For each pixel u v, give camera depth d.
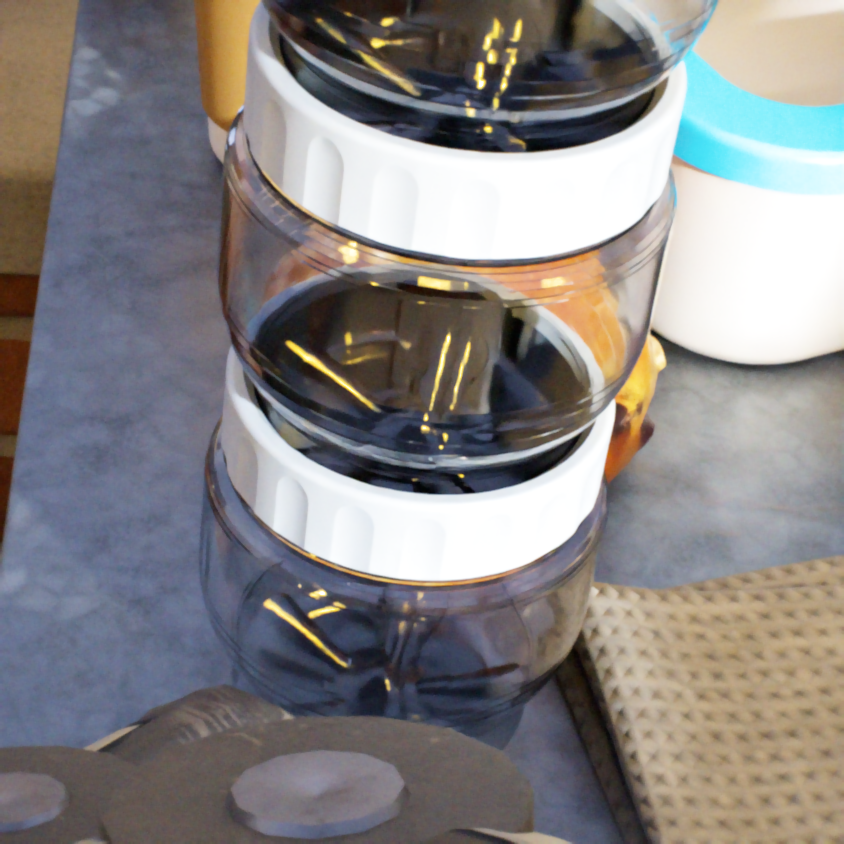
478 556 0.401
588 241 0.361
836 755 0.465
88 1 0.699
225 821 0.085
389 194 0.350
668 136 0.365
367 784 0.087
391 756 0.091
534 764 0.467
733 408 0.572
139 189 0.619
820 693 0.478
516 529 0.400
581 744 0.473
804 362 0.591
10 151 0.807
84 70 0.666
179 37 0.688
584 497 0.415
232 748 0.092
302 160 0.356
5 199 0.805
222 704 0.154
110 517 0.512
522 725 0.475
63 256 0.590
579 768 0.467
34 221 0.812
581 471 0.404
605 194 0.356
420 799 0.087
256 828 0.084
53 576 0.495
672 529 0.531
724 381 0.580
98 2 0.699
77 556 0.500
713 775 0.455
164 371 0.557
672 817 0.442
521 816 0.085
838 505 0.546
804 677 0.482
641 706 0.463
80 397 0.545
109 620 0.486
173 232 0.605
